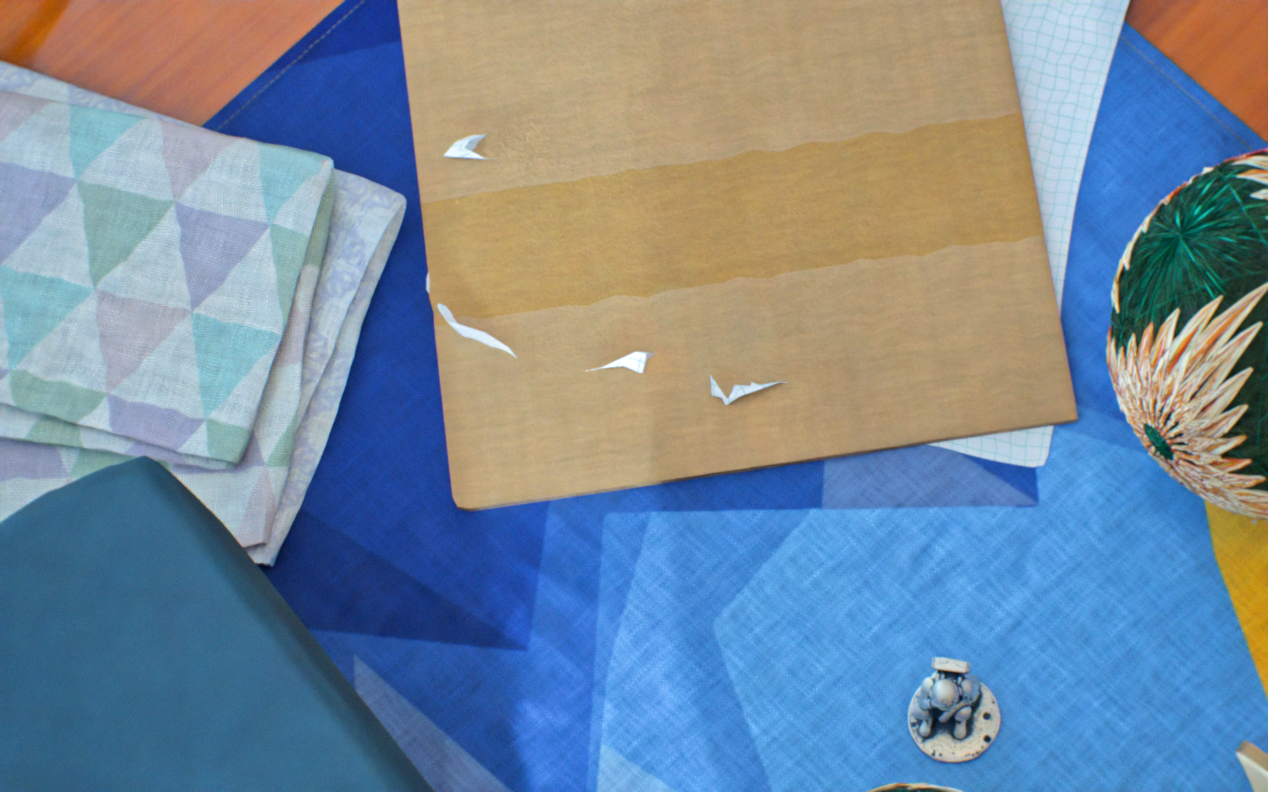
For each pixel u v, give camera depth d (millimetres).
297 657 1030
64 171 1201
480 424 1173
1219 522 1140
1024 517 1148
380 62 1229
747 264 1184
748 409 1166
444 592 1158
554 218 1197
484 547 1162
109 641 1035
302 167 1189
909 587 1143
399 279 1199
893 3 1214
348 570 1164
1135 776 1113
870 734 1127
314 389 1182
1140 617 1132
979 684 1122
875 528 1151
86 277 1192
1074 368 1164
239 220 1191
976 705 1123
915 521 1151
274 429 1167
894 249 1181
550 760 1134
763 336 1174
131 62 1240
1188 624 1129
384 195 1197
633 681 1141
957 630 1136
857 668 1135
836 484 1158
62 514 1051
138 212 1197
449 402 1177
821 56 1209
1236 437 1055
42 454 1181
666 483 1164
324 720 1020
